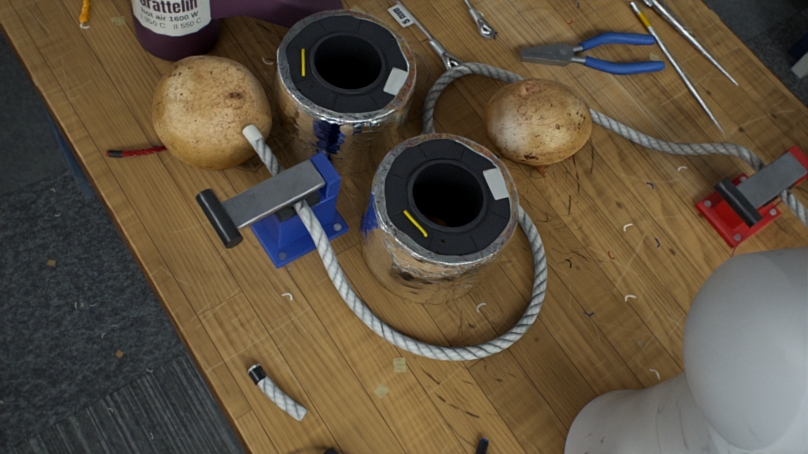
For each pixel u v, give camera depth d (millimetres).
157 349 1516
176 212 705
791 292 330
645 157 832
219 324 664
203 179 726
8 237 1567
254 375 638
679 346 733
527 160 744
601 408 657
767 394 327
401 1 873
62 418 1428
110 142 726
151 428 1446
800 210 734
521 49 860
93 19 787
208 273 684
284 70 681
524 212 759
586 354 712
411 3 875
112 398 1459
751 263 354
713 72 909
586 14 916
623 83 876
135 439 1433
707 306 361
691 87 883
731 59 924
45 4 785
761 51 2207
